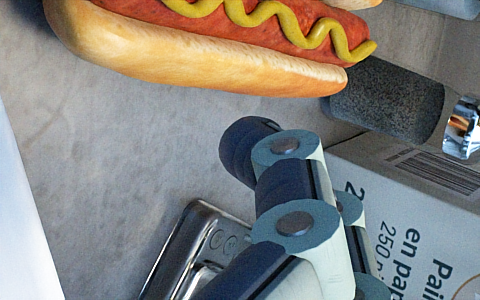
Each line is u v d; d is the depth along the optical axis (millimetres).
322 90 301
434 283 381
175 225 330
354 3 295
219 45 241
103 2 202
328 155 407
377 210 394
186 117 310
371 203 396
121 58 211
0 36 226
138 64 222
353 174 399
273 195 114
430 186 383
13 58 233
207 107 319
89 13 203
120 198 296
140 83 282
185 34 231
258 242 103
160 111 296
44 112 250
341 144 420
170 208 323
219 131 331
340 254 103
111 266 306
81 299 298
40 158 256
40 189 261
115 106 276
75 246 285
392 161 407
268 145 127
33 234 194
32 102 245
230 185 353
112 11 208
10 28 228
